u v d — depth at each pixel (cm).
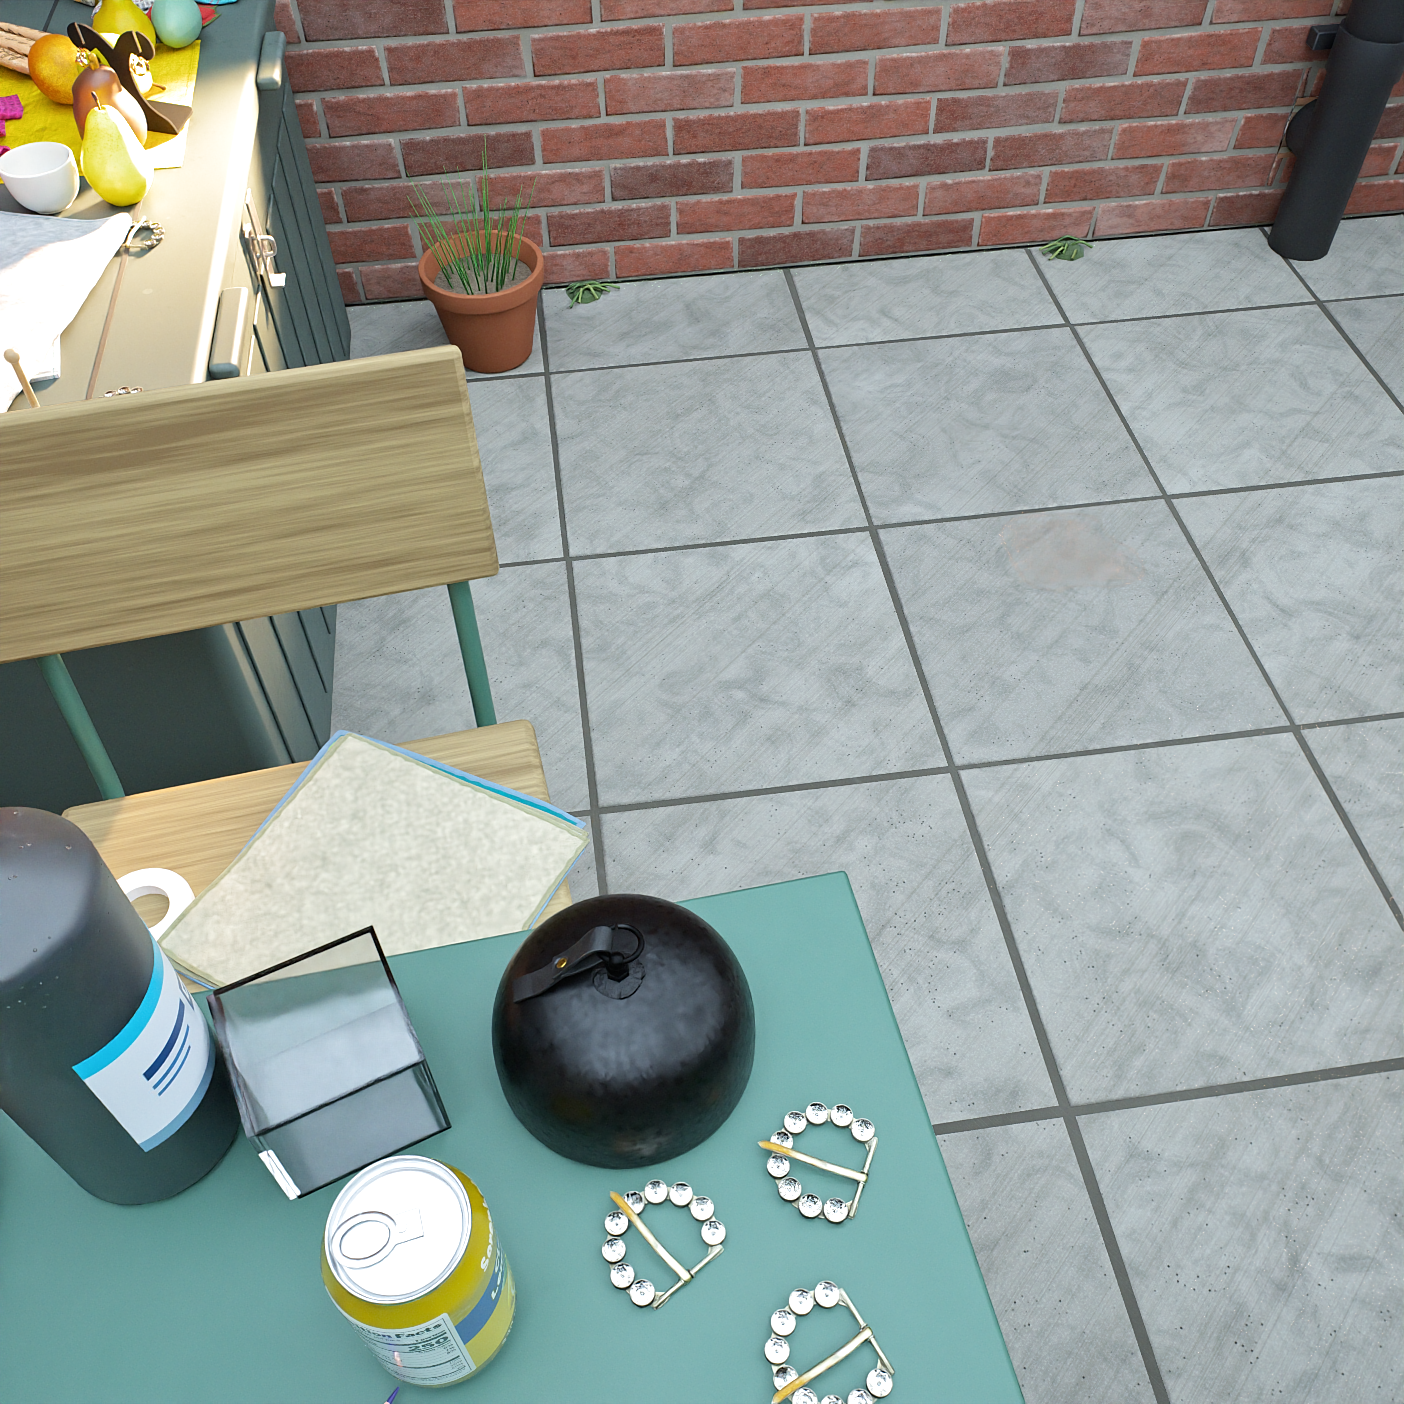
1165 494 201.2
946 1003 146.6
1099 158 234.6
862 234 239.5
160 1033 54.5
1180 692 175.3
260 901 102.4
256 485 94.4
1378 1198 132.3
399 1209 50.1
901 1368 56.6
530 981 61.1
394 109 210.8
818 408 215.5
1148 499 200.5
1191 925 152.6
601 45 207.7
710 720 173.1
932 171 232.0
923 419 213.2
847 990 68.2
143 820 108.6
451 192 222.7
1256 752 168.9
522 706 175.0
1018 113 226.2
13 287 127.6
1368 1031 143.9
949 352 224.9
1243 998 146.6
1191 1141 136.3
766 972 68.9
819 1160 61.7
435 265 216.8
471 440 96.3
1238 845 159.7
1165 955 150.1
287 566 99.5
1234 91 228.6
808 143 224.8
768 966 69.2
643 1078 58.7
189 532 95.6
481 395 218.7
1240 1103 138.9
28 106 156.6
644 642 182.3
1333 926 152.4
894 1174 62.0
